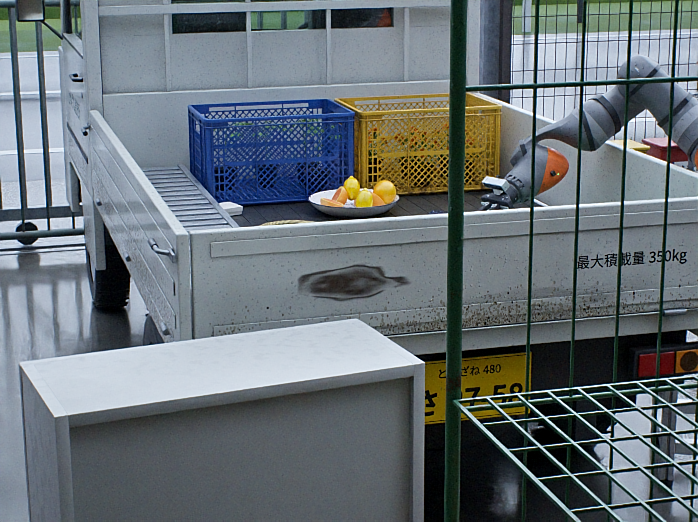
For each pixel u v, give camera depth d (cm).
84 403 269.8
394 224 336.3
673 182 395.9
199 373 286.2
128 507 275.0
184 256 324.6
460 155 210.2
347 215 464.1
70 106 592.1
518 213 344.1
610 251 353.2
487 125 502.4
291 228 329.8
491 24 748.0
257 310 332.4
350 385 286.1
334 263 334.6
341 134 504.8
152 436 273.6
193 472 278.7
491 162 514.6
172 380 282.2
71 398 272.5
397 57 541.5
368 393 290.2
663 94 413.7
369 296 338.9
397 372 289.7
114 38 511.8
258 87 530.1
